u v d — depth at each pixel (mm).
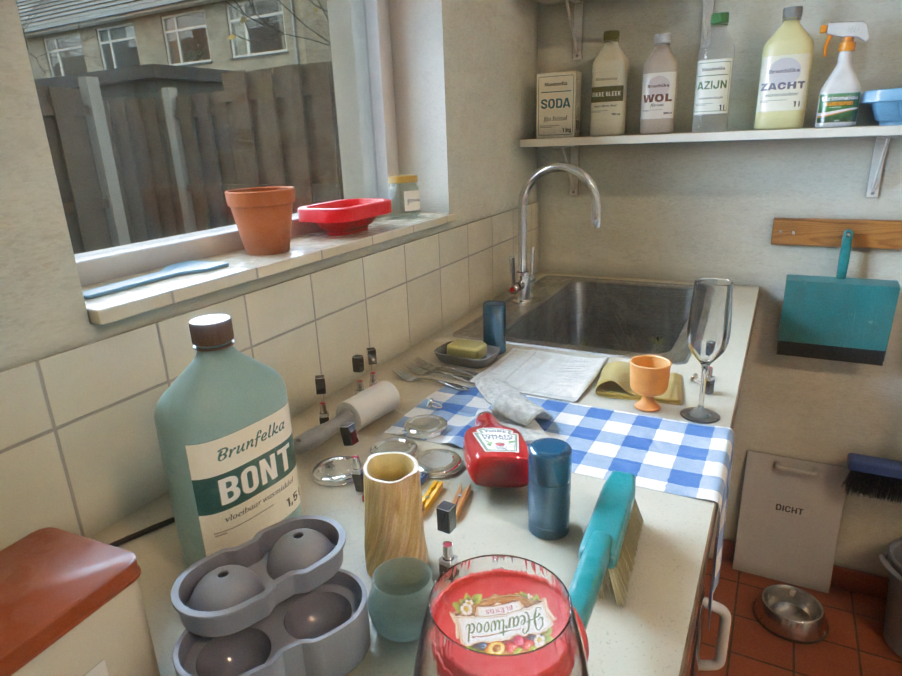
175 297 790
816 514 1824
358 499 790
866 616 1760
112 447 749
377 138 1430
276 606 566
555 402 1046
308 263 1008
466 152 1499
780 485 1855
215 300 873
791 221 1637
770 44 1453
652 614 583
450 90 1395
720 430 921
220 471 605
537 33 1809
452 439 923
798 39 1422
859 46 1479
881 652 1639
